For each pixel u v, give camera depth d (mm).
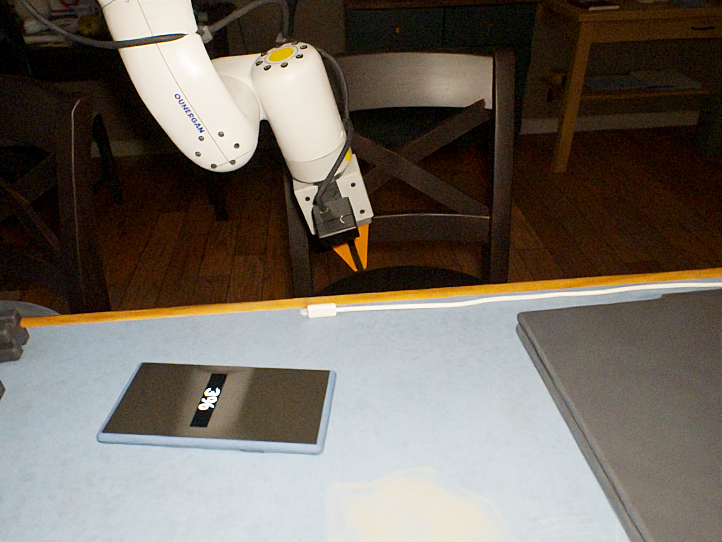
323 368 430
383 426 383
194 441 366
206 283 2142
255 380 409
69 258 792
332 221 604
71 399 409
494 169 929
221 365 423
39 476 355
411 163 950
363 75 911
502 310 485
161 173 2998
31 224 859
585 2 2579
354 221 600
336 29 2956
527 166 2973
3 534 323
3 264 935
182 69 486
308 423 374
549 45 3101
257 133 560
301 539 317
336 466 357
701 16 2503
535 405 395
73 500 341
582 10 2503
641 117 3372
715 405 362
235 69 579
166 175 2975
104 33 2135
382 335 461
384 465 357
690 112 3386
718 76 3287
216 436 367
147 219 2575
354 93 916
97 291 827
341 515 329
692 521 297
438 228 997
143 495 343
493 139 918
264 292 2085
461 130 936
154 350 452
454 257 2256
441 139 942
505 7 2606
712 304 449
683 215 2500
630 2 2645
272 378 410
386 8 2553
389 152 941
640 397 369
